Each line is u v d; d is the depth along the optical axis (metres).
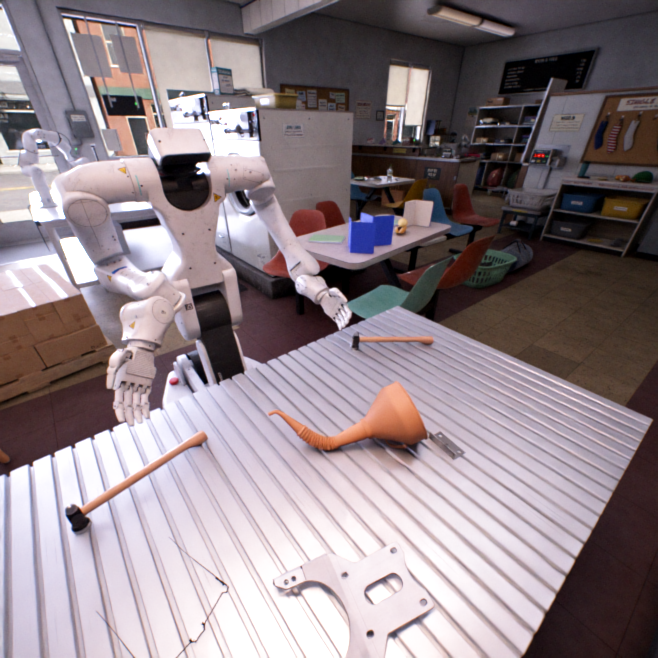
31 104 4.094
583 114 4.028
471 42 7.394
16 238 4.550
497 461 0.724
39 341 1.898
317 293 1.181
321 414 0.847
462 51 7.763
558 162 4.221
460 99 8.209
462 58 7.852
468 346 1.107
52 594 0.519
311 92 5.997
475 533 0.595
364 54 6.310
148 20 4.292
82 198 0.726
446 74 7.777
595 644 0.982
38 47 3.831
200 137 0.789
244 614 0.506
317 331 2.512
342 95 6.391
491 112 7.780
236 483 0.681
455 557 0.566
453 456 0.721
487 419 0.828
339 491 0.665
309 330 2.525
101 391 1.944
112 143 4.736
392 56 6.695
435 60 7.399
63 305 1.918
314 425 0.829
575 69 6.397
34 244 4.459
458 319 2.661
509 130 7.629
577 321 2.625
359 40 6.128
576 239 4.249
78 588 0.526
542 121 4.361
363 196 5.097
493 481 0.683
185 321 1.028
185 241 0.912
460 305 2.872
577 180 3.967
